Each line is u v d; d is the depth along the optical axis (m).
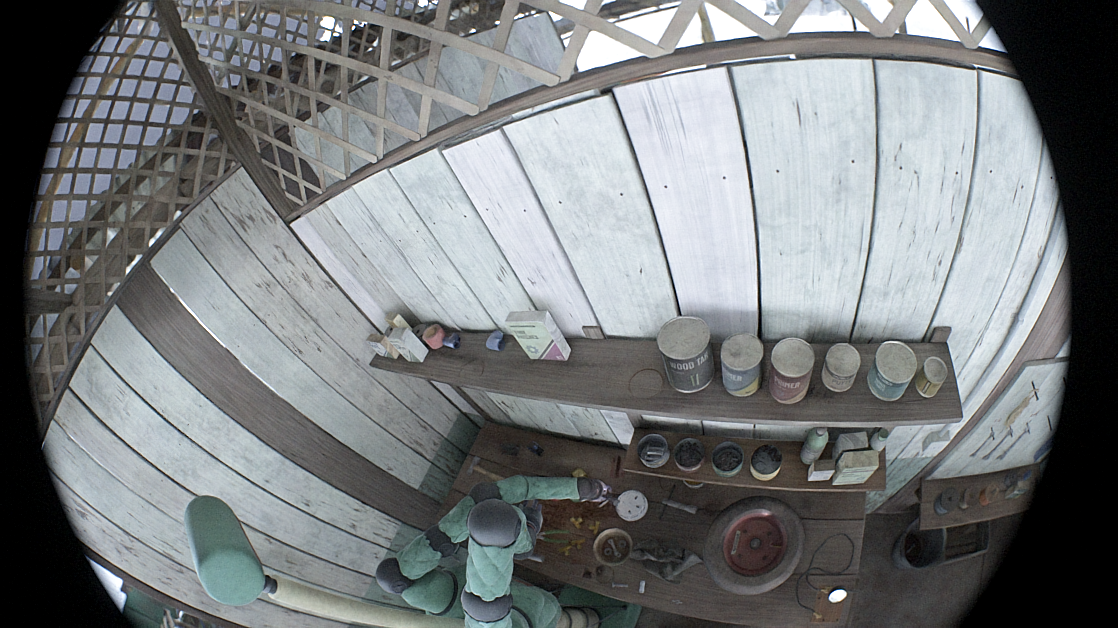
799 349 0.579
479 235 0.843
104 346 0.559
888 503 1.115
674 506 1.203
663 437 1.139
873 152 0.365
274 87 1.301
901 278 0.470
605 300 0.848
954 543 0.793
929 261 0.414
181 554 0.650
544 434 1.743
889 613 0.821
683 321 0.716
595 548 1.188
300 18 1.077
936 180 0.325
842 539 0.816
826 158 0.415
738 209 0.549
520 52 2.428
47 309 0.297
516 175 0.675
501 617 0.561
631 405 0.771
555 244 0.775
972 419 0.558
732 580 0.846
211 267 0.930
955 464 0.688
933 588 0.730
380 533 1.462
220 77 0.751
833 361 0.563
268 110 0.781
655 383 0.784
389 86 1.530
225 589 0.276
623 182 0.603
